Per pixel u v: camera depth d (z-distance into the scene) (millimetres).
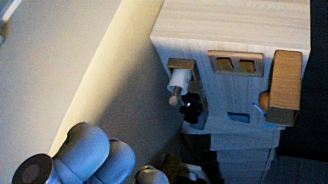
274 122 704
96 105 617
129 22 706
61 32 656
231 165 1887
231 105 1076
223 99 1050
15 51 670
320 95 2473
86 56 589
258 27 737
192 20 810
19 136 524
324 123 2951
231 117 1151
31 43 668
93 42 607
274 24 729
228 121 1207
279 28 718
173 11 850
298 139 3590
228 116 1183
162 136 1045
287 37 696
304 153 4026
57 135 506
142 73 816
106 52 627
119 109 717
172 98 851
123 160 107
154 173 118
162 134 1042
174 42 810
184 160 1398
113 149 108
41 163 83
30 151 499
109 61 644
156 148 1003
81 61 586
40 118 534
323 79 2239
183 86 847
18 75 619
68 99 540
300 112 2892
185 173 1180
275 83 645
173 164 1002
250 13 770
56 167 82
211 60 813
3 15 744
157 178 116
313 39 1865
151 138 946
